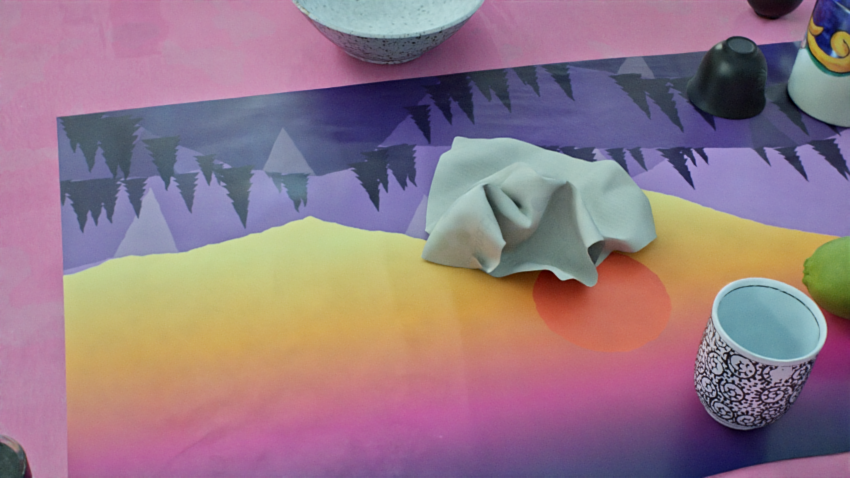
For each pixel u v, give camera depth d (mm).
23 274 829
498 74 1034
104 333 792
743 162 964
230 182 910
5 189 891
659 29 1103
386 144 955
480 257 843
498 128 978
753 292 751
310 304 823
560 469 734
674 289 854
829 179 956
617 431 758
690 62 1064
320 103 989
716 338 719
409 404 764
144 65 1015
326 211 893
